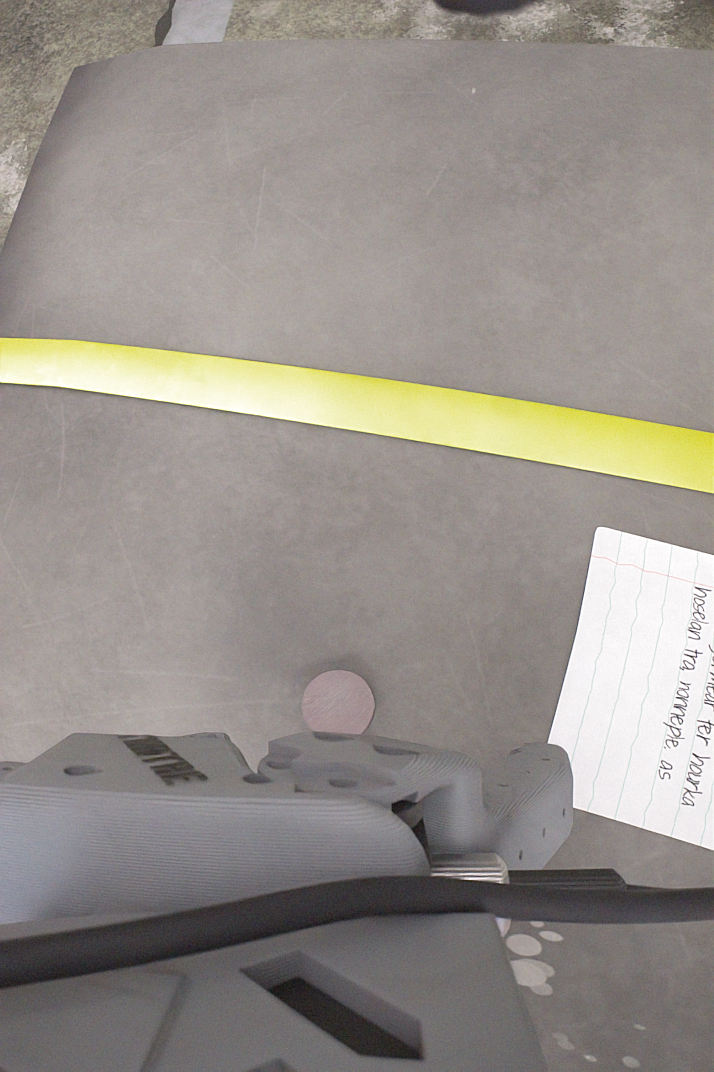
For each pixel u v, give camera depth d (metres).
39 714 0.218
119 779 0.078
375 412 0.221
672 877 0.157
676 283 0.203
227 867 0.069
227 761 0.083
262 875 0.068
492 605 0.190
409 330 0.226
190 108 0.274
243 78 0.272
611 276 0.209
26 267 0.283
